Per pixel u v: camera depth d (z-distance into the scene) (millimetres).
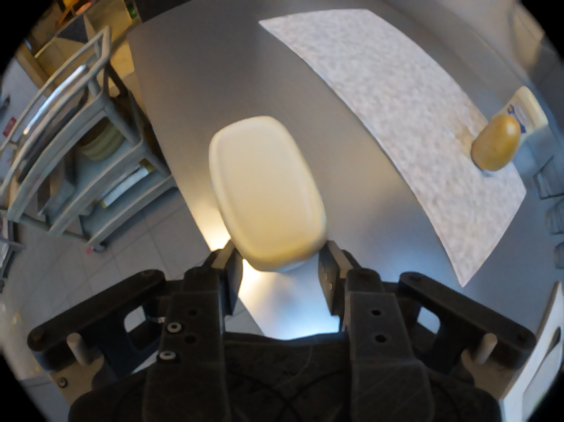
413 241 233
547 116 204
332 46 312
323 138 263
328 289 94
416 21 388
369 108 274
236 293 97
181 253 1054
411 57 321
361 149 261
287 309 213
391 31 347
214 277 71
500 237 232
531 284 215
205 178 246
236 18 346
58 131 404
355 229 236
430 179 250
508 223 239
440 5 289
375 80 292
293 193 91
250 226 87
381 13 384
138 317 953
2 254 721
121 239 1058
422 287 63
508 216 242
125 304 50
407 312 67
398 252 230
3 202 846
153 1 727
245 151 95
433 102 288
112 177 687
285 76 291
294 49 305
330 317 212
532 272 221
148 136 989
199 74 293
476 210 242
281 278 221
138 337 59
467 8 225
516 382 145
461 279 218
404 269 225
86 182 656
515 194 254
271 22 333
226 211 88
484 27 227
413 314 66
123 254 1037
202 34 329
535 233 240
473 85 327
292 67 297
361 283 69
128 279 62
